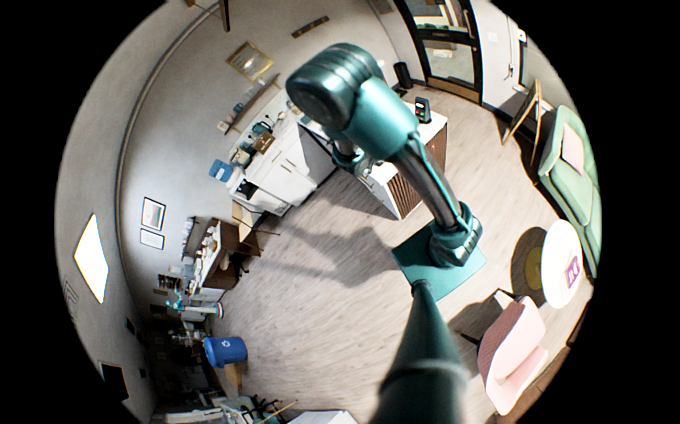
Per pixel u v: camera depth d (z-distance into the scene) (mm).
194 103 927
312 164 1762
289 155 1539
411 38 850
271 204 2101
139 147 740
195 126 1117
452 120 1244
